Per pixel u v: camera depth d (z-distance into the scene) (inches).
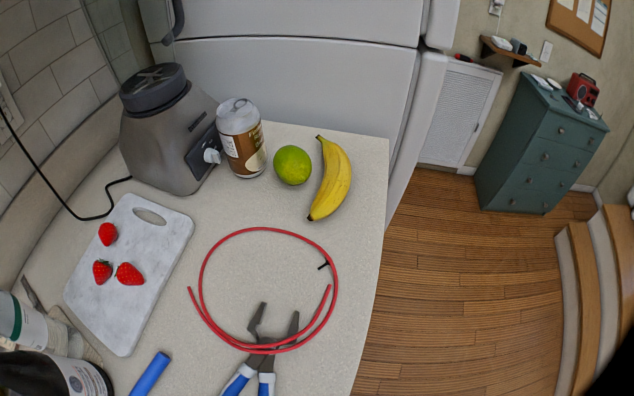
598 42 17.61
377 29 14.00
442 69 14.01
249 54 18.21
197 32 18.14
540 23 26.09
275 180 15.16
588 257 19.45
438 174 57.69
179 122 13.07
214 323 8.45
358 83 17.00
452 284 35.51
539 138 29.39
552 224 36.95
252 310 9.14
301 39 16.20
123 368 5.78
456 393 17.52
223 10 16.24
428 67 14.33
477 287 33.29
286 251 11.48
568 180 30.09
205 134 14.51
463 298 32.54
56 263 9.50
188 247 11.69
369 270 10.28
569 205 38.52
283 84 19.12
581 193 39.27
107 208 13.54
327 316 8.62
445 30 12.32
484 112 41.57
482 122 43.13
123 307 8.19
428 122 16.99
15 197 8.95
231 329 8.39
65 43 12.24
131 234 11.67
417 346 27.85
